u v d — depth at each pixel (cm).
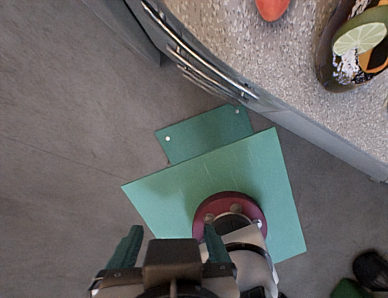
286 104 37.1
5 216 122.0
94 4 73.5
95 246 135.5
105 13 71.2
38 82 102.1
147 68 101.8
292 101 36.3
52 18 96.9
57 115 105.8
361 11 25.3
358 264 176.1
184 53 65.9
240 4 30.7
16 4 96.3
